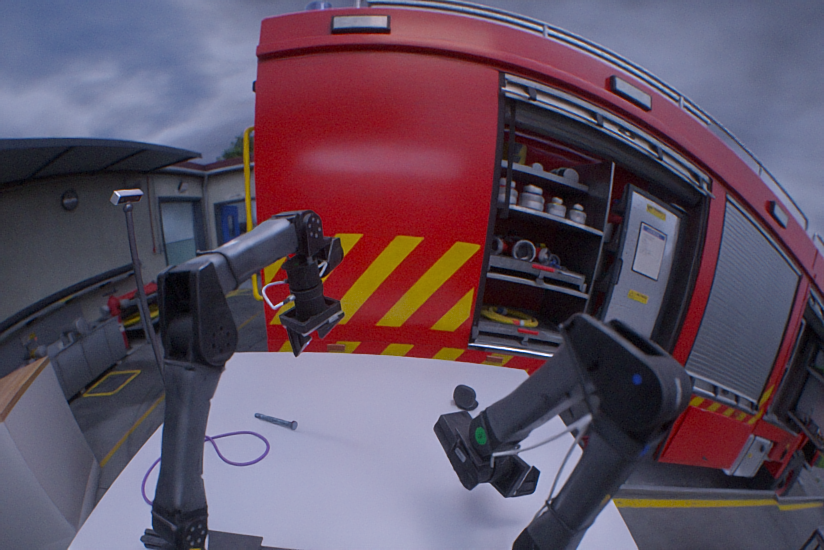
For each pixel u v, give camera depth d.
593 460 0.276
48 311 2.505
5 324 1.773
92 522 0.581
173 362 0.338
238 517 0.626
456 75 0.633
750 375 1.257
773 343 1.017
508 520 0.640
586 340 0.237
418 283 1.297
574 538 0.335
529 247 1.276
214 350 0.342
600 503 0.287
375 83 0.697
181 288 0.328
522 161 1.074
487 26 0.393
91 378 2.946
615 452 0.248
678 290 1.177
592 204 1.086
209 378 0.363
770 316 0.908
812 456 1.529
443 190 1.015
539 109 0.714
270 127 0.833
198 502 0.409
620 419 0.225
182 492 0.380
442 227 1.123
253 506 0.651
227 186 5.113
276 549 0.539
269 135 0.859
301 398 0.990
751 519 1.638
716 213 0.682
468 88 0.674
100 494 1.747
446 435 0.536
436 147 0.890
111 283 3.517
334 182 1.016
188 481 0.386
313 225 0.414
